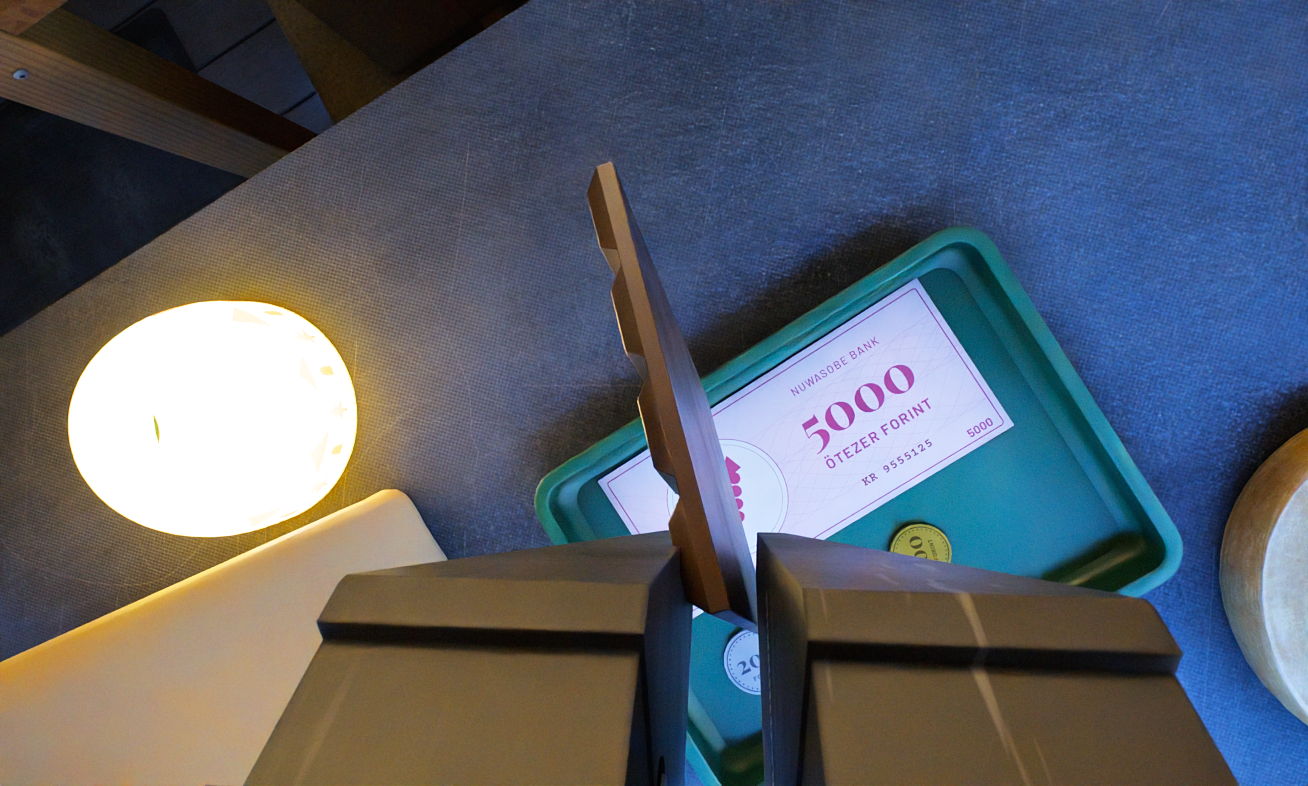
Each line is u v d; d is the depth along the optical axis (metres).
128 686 0.179
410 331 0.345
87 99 0.494
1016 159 0.314
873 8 0.317
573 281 0.336
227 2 1.288
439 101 0.339
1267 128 0.303
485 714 0.055
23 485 0.370
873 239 0.321
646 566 0.076
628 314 0.116
